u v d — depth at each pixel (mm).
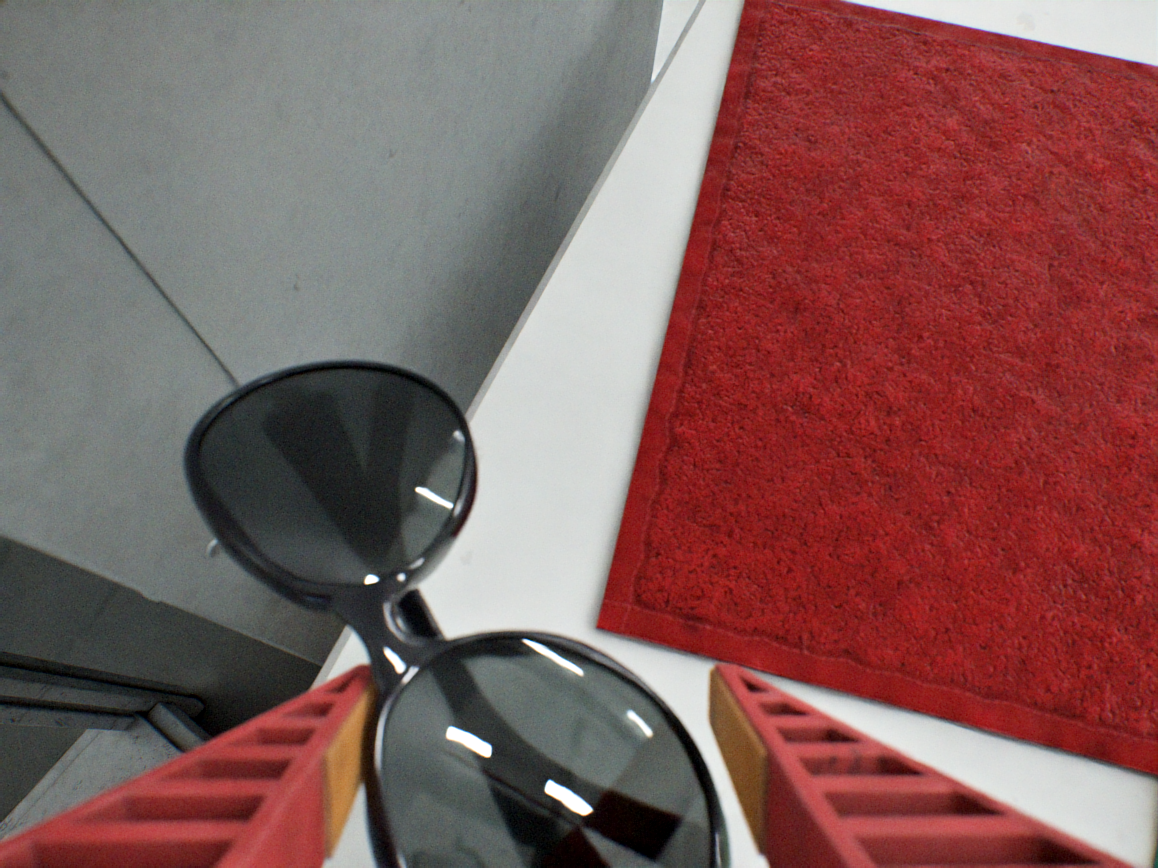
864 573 232
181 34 147
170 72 148
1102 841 211
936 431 251
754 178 288
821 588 230
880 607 229
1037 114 306
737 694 122
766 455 246
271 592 291
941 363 261
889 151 296
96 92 135
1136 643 228
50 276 143
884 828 83
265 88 175
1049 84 312
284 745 102
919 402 255
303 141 196
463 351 387
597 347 263
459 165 291
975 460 248
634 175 292
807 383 256
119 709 754
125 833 81
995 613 229
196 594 240
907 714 221
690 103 307
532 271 446
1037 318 269
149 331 173
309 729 109
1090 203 290
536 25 305
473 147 296
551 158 393
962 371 260
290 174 196
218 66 159
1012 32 329
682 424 249
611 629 223
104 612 962
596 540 238
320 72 191
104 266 153
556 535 238
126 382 173
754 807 106
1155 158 300
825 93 306
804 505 240
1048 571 235
